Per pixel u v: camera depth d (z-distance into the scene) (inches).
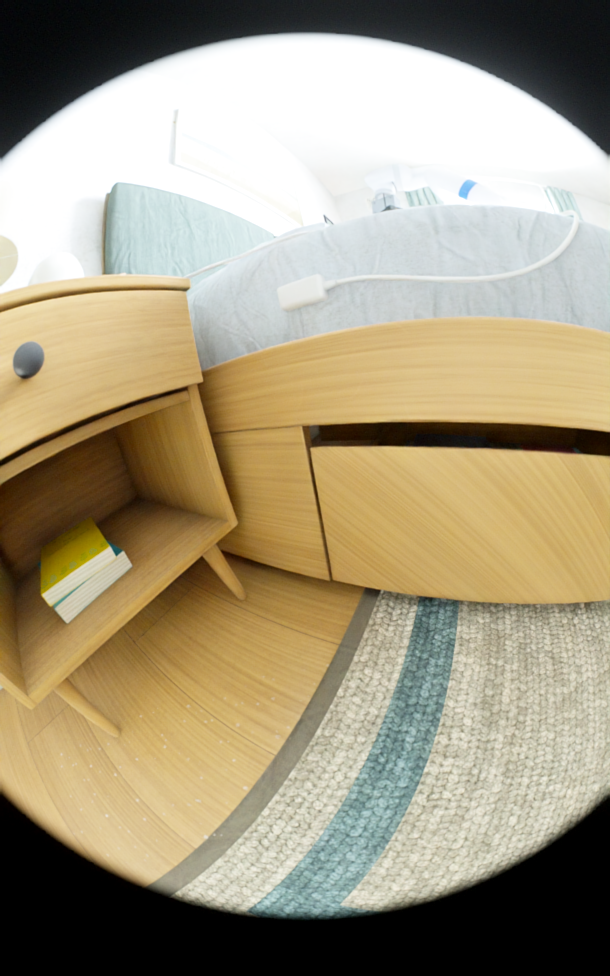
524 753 3.24
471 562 10.47
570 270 3.78
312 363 10.09
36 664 4.53
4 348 3.27
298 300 9.74
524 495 8.03
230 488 16.46
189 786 4.76
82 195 7.09
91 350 6.49
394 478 10.78
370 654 11.62
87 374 6.56
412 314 8.48
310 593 17.07
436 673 9.39
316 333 10.74
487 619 11.13
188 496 16.03
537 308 5.65
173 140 10.39
